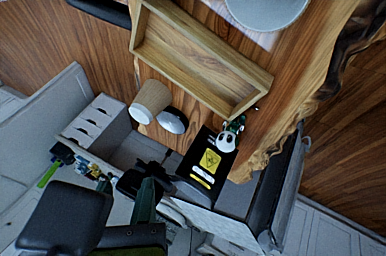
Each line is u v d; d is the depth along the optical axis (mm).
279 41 399
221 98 568
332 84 416
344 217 2165
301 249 1898
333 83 414
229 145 531
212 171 652
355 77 1136
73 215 82
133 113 651
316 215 2064
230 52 437
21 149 2186
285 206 1076
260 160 741
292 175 1167
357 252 1944
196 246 2391
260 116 566
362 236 2016
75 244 79
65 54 2386
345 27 338
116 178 2215
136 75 700
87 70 2419
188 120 744
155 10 412
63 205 82
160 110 660
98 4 653
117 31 1723
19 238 78
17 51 2932
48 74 3029
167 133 894
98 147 2438
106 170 2269
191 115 712
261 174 1084
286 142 1410
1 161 2067
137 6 425
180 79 545
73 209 82
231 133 543
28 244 77
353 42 352
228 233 1205
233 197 1066
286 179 1074
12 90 4386
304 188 2133
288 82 454
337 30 344
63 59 2493
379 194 1713
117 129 2651
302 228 1997
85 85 2594
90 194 85
